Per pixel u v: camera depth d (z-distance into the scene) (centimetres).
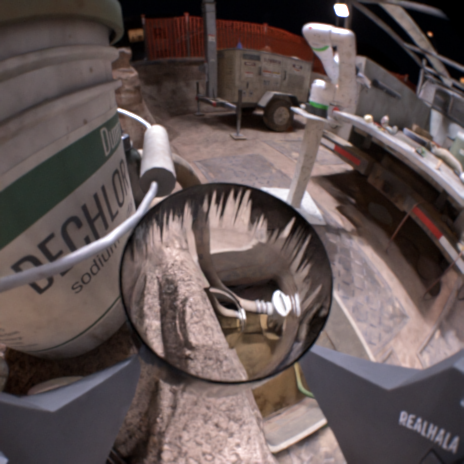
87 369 16.5
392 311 91.4
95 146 9.3
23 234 7.3
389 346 78.3
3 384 13.9
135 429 12.9
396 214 155.4
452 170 70.5
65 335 13.3
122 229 7.5
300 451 55.8
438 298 85.8
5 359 16.3
